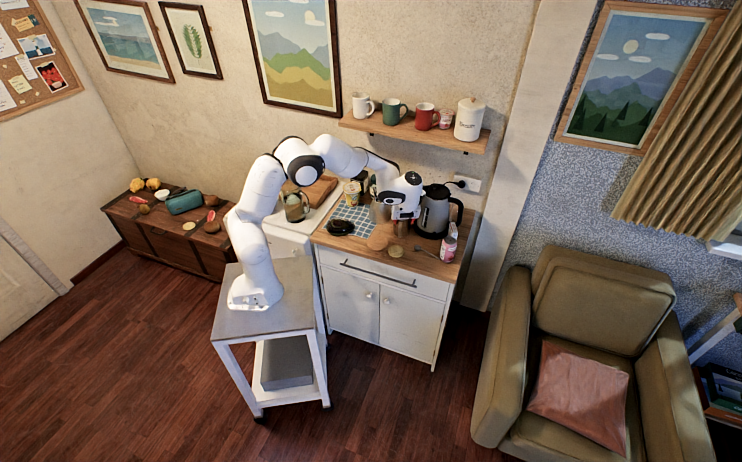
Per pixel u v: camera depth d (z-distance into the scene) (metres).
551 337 1.794
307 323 1.385
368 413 1.930
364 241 1.670
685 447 1.294
